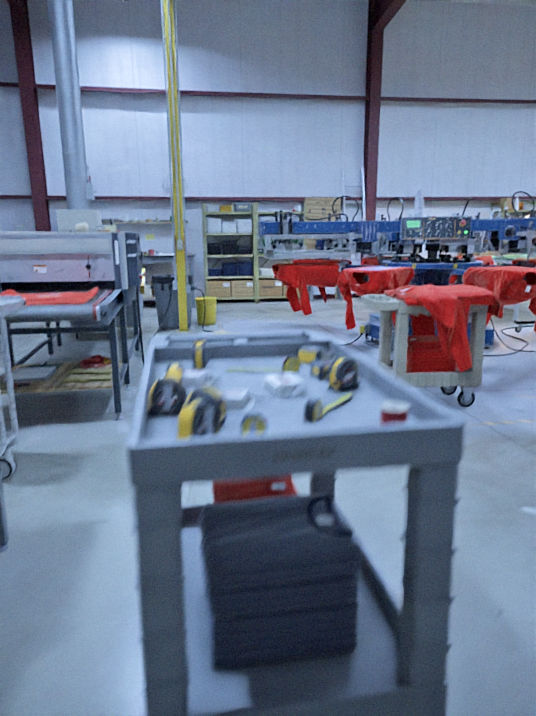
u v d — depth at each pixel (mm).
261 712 1114
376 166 10180
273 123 9961
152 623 1036
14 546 2224
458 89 10390
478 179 10826
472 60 10320
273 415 1278
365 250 5845
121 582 1982
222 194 10073
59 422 3698
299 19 9671
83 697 1498
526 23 10344
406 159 10504
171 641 1051
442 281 5891
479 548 2177
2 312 2462
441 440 1052
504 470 2887
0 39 8996
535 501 2555
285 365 1674
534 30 10396
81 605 1864
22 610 1846
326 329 7259
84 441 3349
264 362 1816
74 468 2960
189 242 10156
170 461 970
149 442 966
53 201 9627
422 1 9952
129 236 4145
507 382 4588
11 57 9073
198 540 1824
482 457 3056
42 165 9461
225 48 9570
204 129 9787
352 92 10078
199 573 1647
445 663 1173
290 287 6242
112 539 2262
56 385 3699
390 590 1482
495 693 1500
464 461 3003
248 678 1260
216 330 7261
